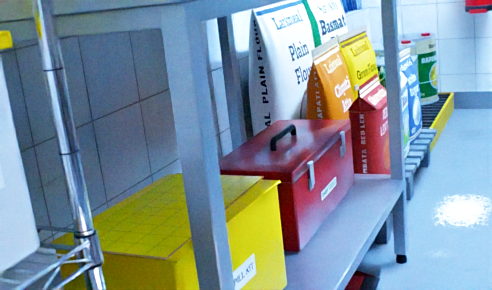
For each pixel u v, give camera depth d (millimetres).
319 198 1580
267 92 2081
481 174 2585
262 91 2088
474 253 1936
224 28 1945
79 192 790
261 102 2102
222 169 1495
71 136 773
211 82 2015
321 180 1591
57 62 748
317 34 2432
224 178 1311
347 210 1675
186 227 1082
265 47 2035
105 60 1536
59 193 1400
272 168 1459
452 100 3554
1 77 720
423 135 2681
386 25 1739
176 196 1239
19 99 1286
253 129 2158
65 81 761
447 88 3643
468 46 3524
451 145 3005
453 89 3630
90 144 1493
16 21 863
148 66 1701
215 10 824
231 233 1109
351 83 2319
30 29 856
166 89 1782
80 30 822
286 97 2098
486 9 3259
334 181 1685
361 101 1989
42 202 1352
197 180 808
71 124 771
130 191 1639
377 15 3687
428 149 2738
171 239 1040
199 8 787
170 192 1265
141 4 729
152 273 999
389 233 2097
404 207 1880
